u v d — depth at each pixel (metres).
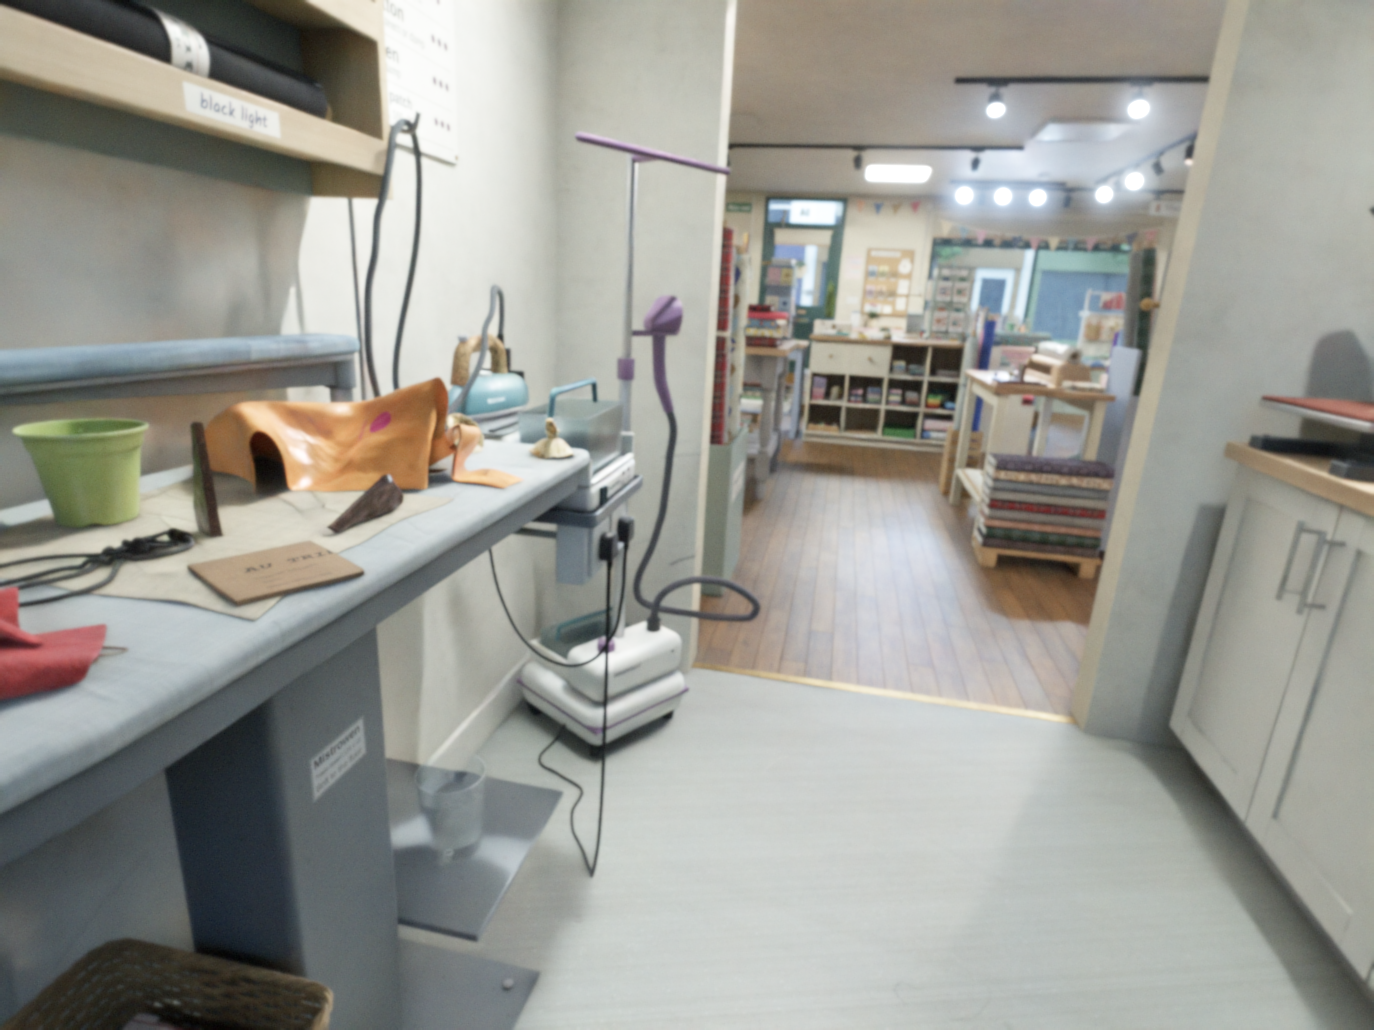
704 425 2.119
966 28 3.742
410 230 1.372
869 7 3.544
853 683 2.301
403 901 1.013
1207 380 1.800
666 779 1.797
